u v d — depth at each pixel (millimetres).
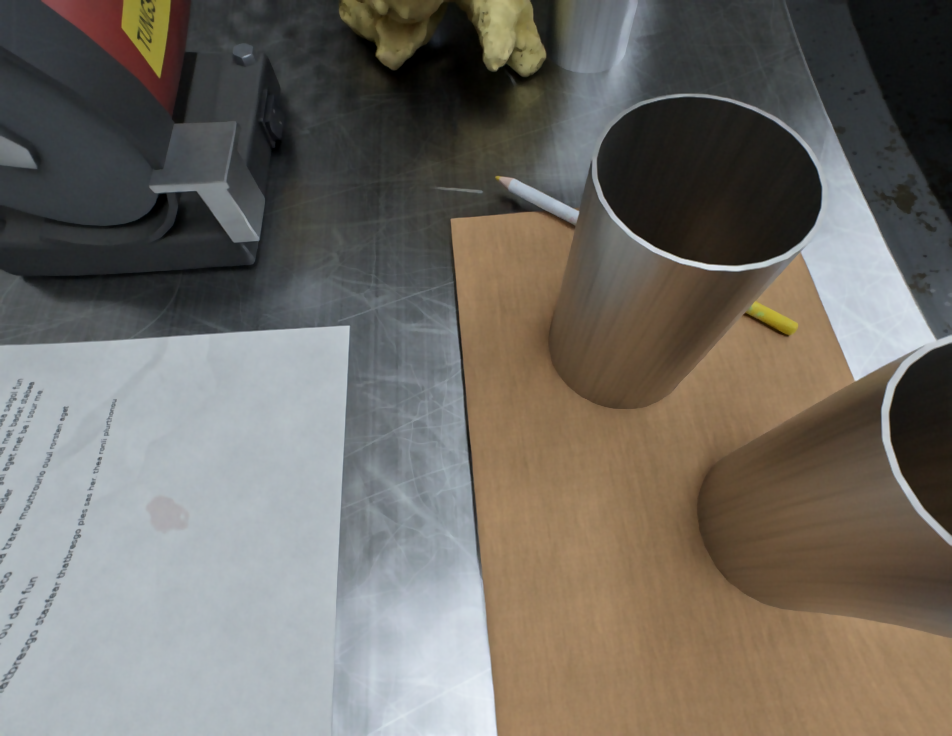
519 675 216
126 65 238
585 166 337
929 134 1547
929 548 123
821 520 152
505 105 360
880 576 142
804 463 160
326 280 303
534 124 352
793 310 286
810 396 266
